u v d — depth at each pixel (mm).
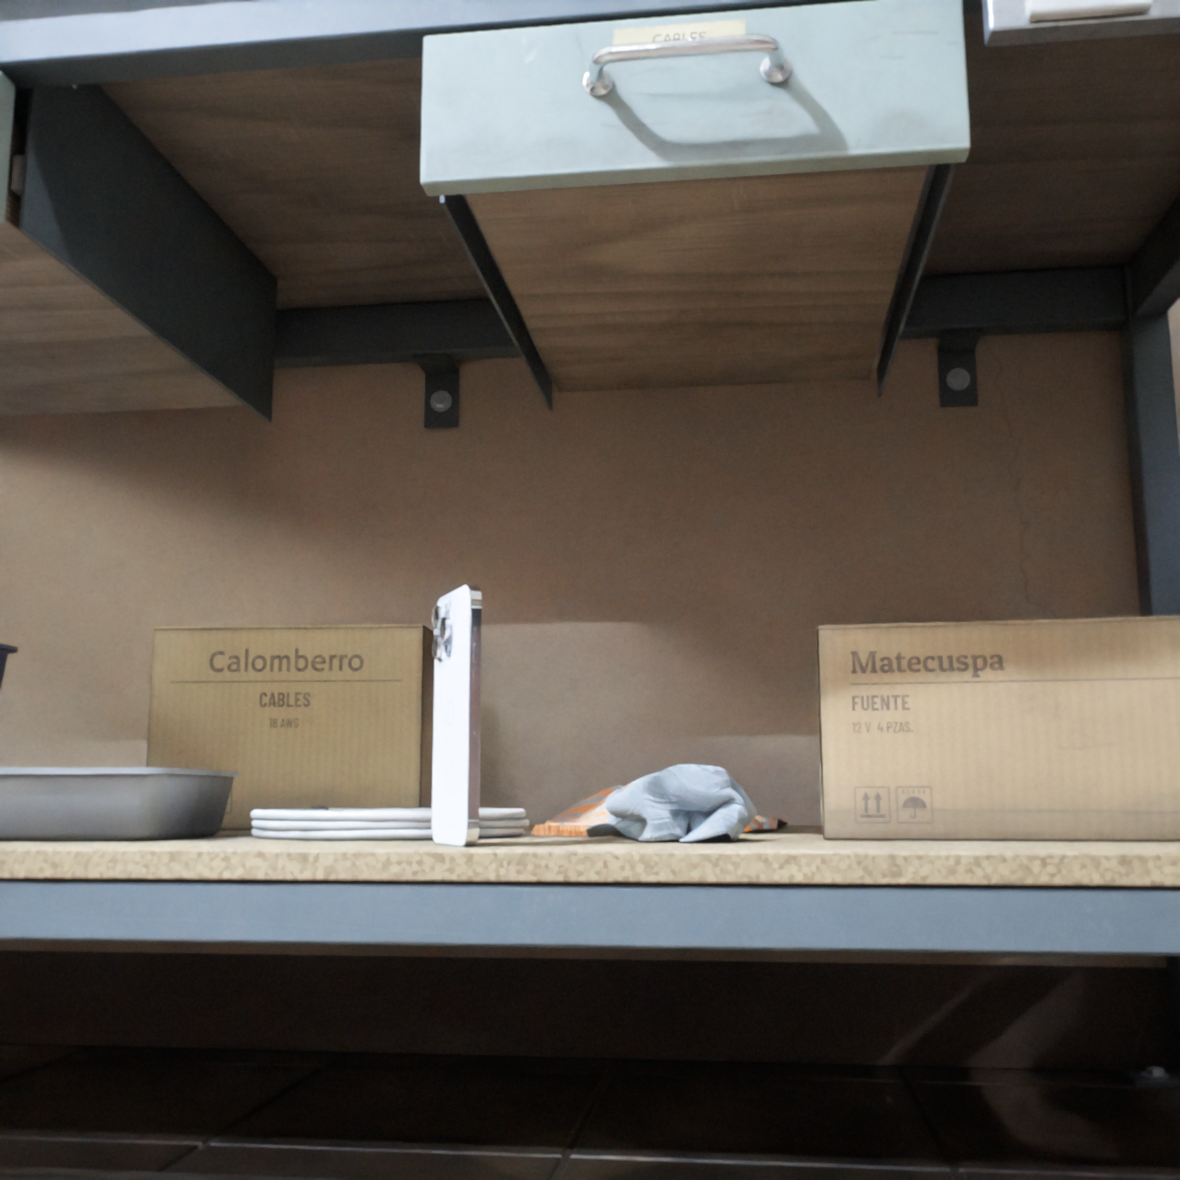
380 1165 927
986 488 1350
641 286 987
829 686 874
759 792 1328
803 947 685
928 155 754
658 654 1366
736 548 1374
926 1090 1161
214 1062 1290
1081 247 1270
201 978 1372
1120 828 823
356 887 722
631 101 779
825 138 758
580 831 929
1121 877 668
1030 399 1359
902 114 755
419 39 817
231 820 1147
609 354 1139
